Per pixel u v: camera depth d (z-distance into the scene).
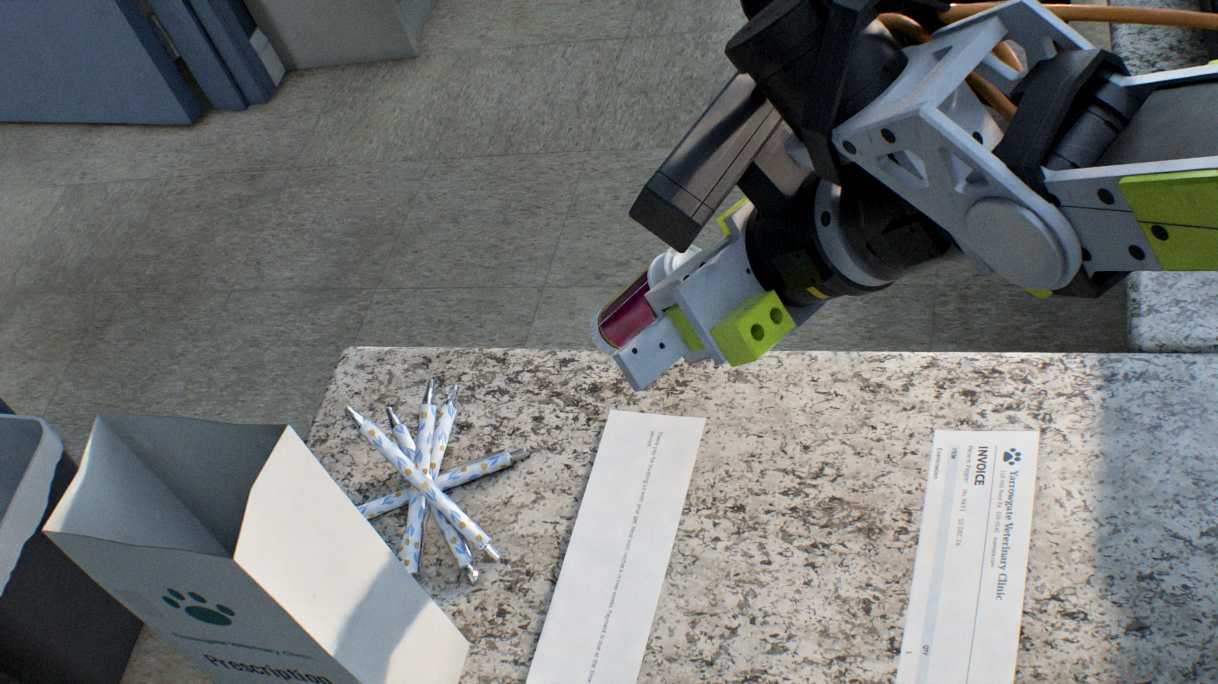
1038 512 0.722
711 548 0.770
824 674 0.697
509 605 0.783
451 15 2.601
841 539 0.749
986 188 0.438
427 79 2.478
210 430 0.620
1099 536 0.700
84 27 2.458
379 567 0.675
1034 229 0.429
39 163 2.732
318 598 0.621
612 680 0.731
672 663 0.728
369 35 2.514
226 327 2.184
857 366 0.825
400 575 0.695
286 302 2.180
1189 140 0.383
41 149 2.769
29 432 1.664
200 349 2.168
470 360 0.922
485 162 2.265
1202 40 0.923
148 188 2.528
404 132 2.389
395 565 0.690
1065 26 0.455
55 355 2.278
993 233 0.448
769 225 0.588
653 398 0.855
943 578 0.713
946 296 1.799
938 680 0.675
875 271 0.557
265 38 2.573
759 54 0.499
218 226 2.374
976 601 0.697
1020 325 1.731
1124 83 0.441
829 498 0.769
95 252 2.444
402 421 0.903
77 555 0.611
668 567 0.770
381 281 2.145
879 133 0.462
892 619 0.707
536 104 2.330
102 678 1.717
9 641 1.549
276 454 0.590
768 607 0.734
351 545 0.650
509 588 0.791
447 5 2.630
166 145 2.609
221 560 0.560
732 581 0.752
